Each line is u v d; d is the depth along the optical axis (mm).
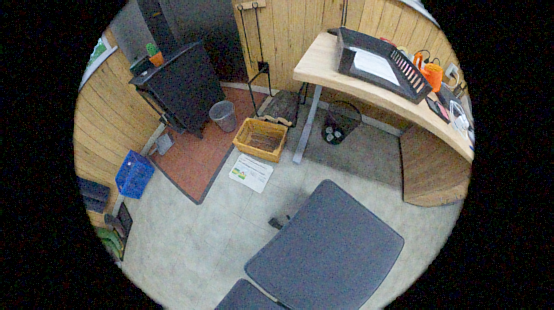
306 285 204
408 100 194
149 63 555
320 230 290
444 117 147
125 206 674
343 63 215
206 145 1011
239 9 607
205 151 979
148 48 390
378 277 167
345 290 172
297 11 541
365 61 278
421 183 483
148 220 651
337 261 239
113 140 608
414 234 443
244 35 814
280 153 865
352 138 960
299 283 211
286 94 1054
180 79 639
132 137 816
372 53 332
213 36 858
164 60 547
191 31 842
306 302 168
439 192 301
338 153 901
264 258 267
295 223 321
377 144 907
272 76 1097
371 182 749
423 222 461
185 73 655
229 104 992
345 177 797
